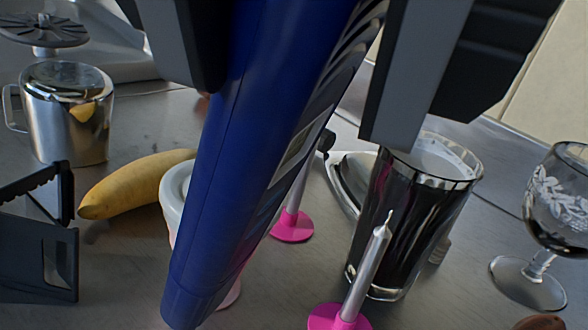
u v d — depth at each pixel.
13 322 0.324
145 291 0.370
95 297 0.355
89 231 0.410
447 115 0.055
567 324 0.456
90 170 0.482
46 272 0.364
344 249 0.470
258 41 0.058
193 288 0.122
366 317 0.401
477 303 0.450
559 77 0.545
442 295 0.447
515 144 0.581
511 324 0.437
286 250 0.448
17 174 0.451
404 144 0.055
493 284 0.480
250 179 0.079
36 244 0.320
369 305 0.413
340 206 0.533
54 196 0.438
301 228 0.477
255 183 0.080
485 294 0.464
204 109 0.657
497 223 0.582
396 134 0.054
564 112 0.551
